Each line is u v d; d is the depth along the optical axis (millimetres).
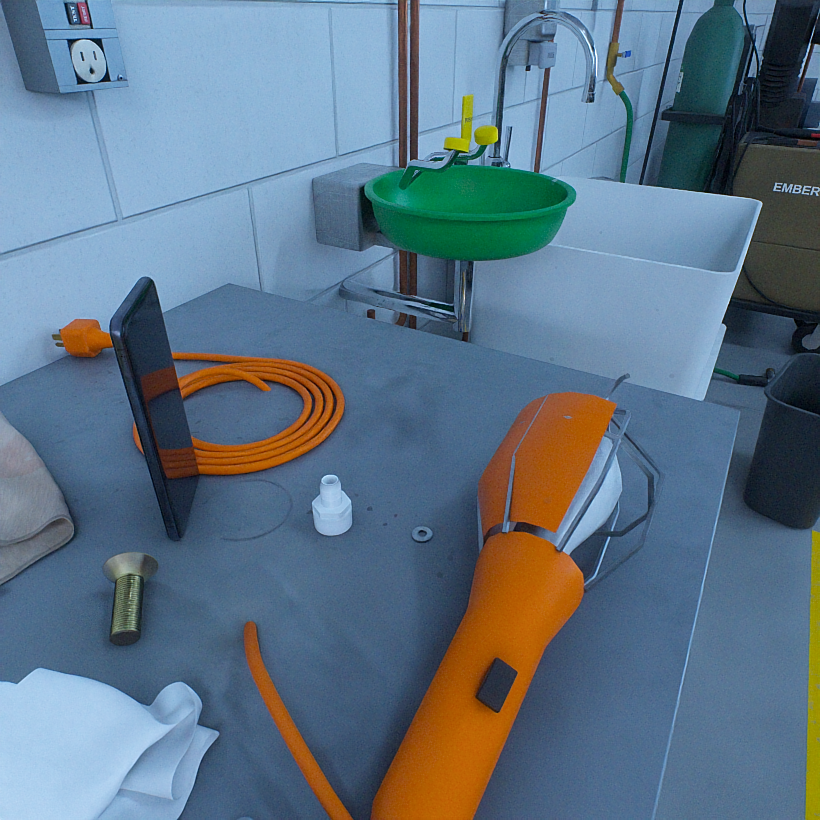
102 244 665
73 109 601
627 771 296
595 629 364
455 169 1010
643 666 344
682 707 1291
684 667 344
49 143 590
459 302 971
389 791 253
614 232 1591
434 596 383
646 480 481
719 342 2055
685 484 477
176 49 681
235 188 809
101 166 641
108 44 565
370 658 346
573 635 360
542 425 372
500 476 362
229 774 293
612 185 1547
